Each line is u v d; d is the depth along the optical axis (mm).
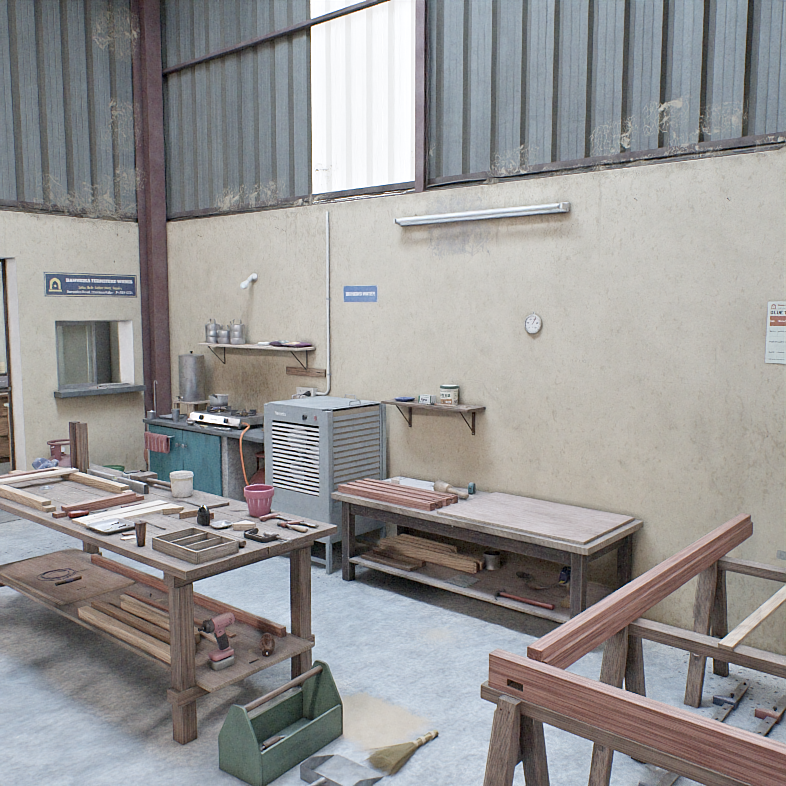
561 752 3049
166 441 6235
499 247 4758
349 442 5140
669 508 4204
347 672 3715
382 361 5448
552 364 4590
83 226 6606
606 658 2755
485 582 4502
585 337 4440
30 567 4442
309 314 5883
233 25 6324
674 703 3428
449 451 5133
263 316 6225
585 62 4411
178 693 3060
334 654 3908
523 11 4642
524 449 4761
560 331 4538
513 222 4681
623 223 4240
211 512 3604
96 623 3654
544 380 4633
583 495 4529
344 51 5574
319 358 5852
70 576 4291
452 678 3656
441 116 5112
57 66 6444
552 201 4503
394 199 5259
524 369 4715
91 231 6663
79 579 4242
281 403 5265
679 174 4025
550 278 4552
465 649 3967
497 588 4406
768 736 3165
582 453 4511
